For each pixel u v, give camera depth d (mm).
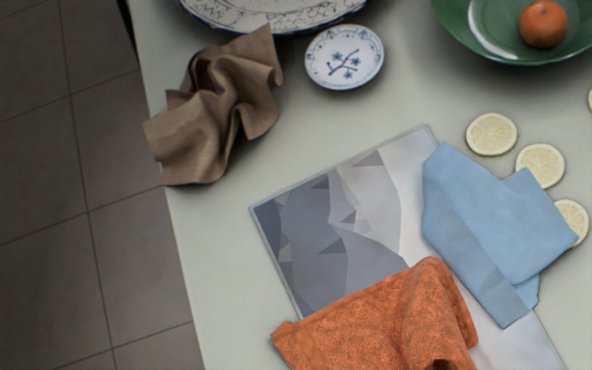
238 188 1123
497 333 1050
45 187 1996
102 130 2036
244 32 1151
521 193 1098
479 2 1186
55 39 2130
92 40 2121
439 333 983
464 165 1103
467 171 1100
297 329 1053
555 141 1127
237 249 1097
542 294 1066
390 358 1018
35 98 2076
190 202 1119
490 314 1047
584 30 1152
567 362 1040
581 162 1117
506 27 1172
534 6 1128
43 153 2025
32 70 2103
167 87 1175
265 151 1137
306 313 1065
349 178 1118
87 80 2083
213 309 1074
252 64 1085
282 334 1048
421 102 1151
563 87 1152
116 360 1860
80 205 1977
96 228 1957
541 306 1062
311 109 1154
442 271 1062
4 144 2039
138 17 1216
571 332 1051
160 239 1942
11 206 1985
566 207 1094
